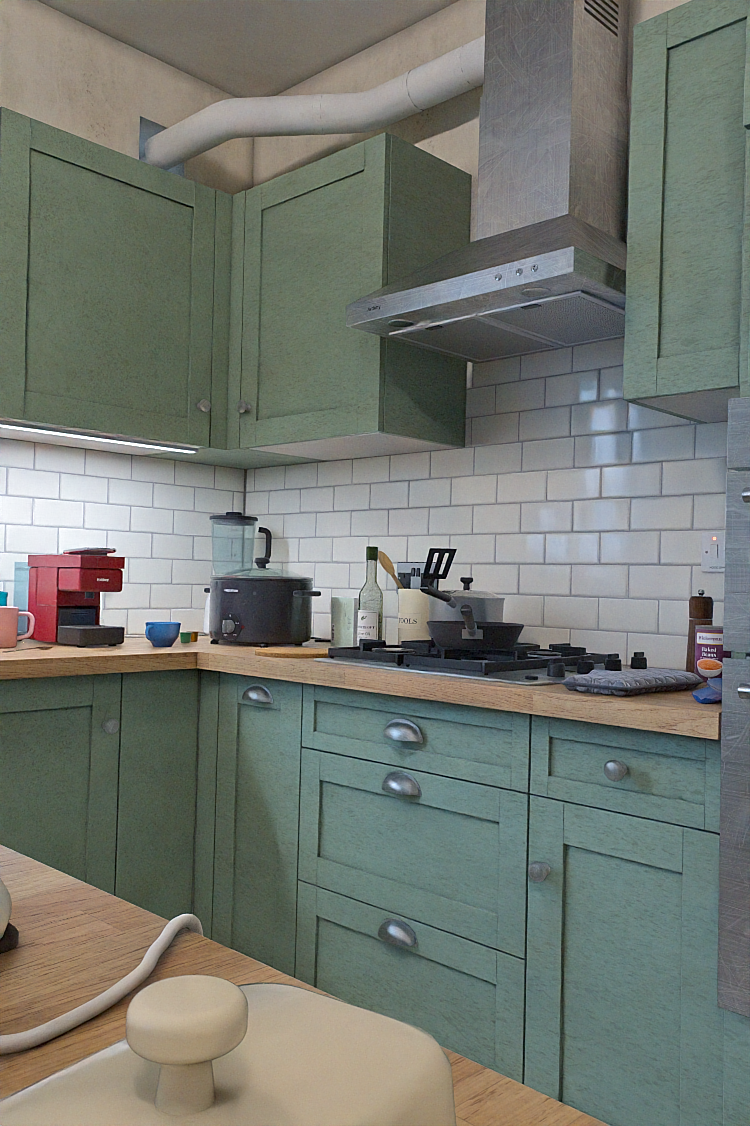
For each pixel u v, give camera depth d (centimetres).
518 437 243.5
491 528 248.4
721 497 206.3
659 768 153.1
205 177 307.6
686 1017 148.4
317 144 299.5
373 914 194.4
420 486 265.7
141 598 291.4
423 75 247.0
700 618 194.4
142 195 253.9
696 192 178.1
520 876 170.0
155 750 228.2
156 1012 21.8
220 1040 21.7
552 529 235.5
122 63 286.2
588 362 229.7
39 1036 36.9
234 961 45.4
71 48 274.6
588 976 161.1
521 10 218.4
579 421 231.0
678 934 150.4
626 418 222.5
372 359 233.8
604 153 217.8
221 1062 24.4
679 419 213.4
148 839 227.1
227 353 273.1
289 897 212.1
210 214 268.5
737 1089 140.8
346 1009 27.5
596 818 159.8
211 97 309.1
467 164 257.9
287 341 257.1
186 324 264.0
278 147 312.6
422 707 186.8
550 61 212.6
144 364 254.7
